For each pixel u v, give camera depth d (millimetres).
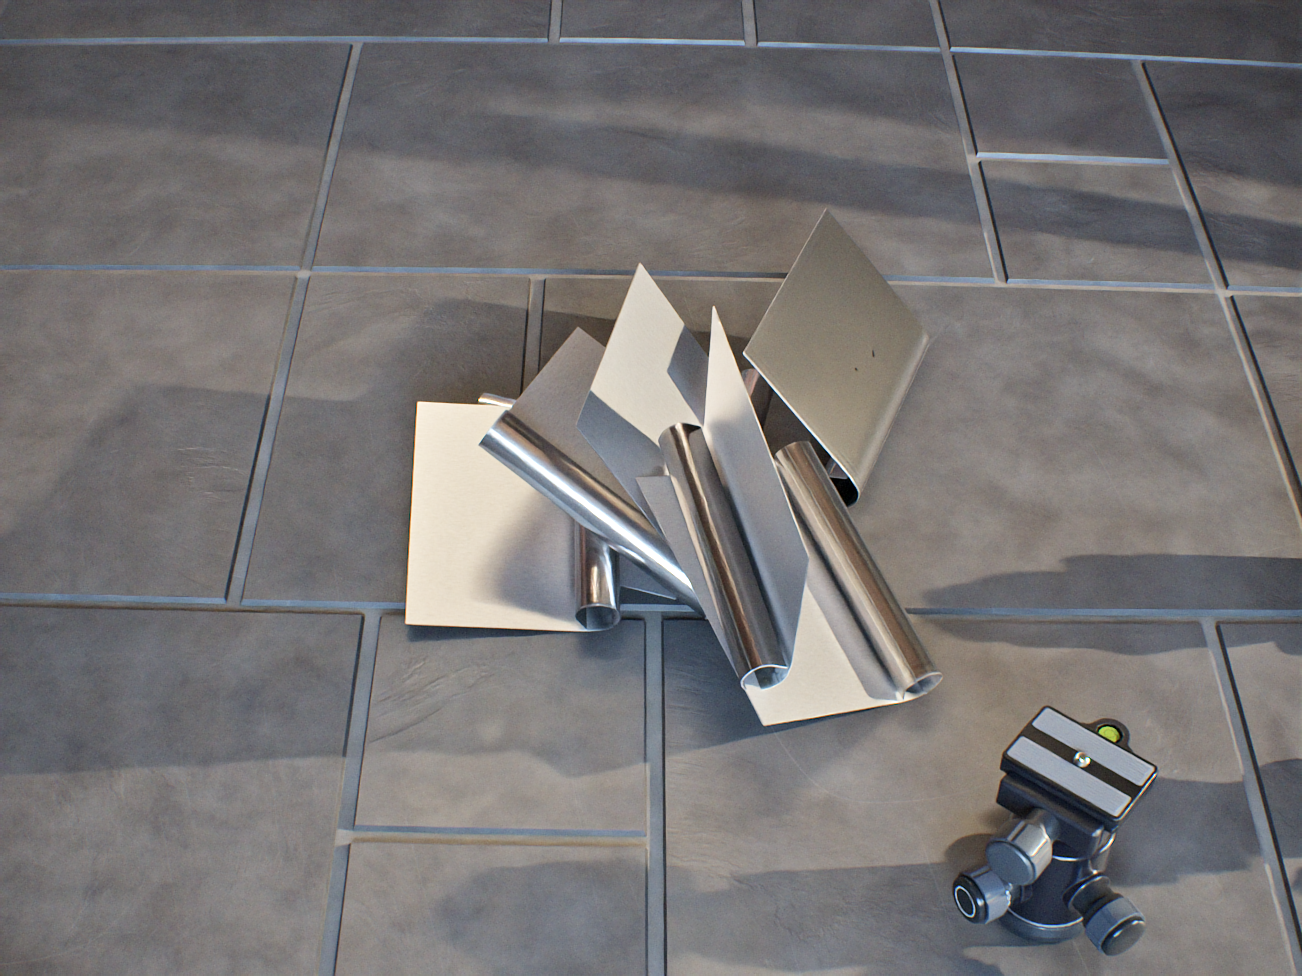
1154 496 1129
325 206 1328
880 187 1357
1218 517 1117
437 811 947
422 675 1013
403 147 1379
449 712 995
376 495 1113
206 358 1200
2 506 1097
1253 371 1224
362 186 1342
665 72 1464
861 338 1152
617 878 921
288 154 1371
